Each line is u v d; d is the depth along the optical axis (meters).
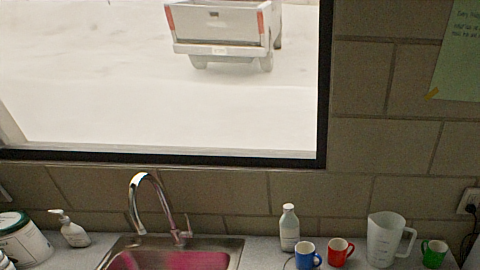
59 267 1.141
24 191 1.167
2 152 1.087
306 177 1.130
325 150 1.085
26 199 1.192
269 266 1.185
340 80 0.903
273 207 1.224
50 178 1.128
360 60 0.868
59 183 1.143
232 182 1.144
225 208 1.226
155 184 1.048
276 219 1.267
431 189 1.168
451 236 1.339
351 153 1.065
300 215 1.256
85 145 1.119
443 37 0.830
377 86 0.915
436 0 0.776
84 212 1.237
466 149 1.057
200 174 1.119
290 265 1.193
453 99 0.940
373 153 1.065
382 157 1.076
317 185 1.154
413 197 1.193
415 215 1.256
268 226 1.293
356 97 0.936
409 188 1.165
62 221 1.141
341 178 1.134
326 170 1.113
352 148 1.052
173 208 1.228
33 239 1.109
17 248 1.077
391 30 0.819
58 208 1.222
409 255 1.261
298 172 1.118
